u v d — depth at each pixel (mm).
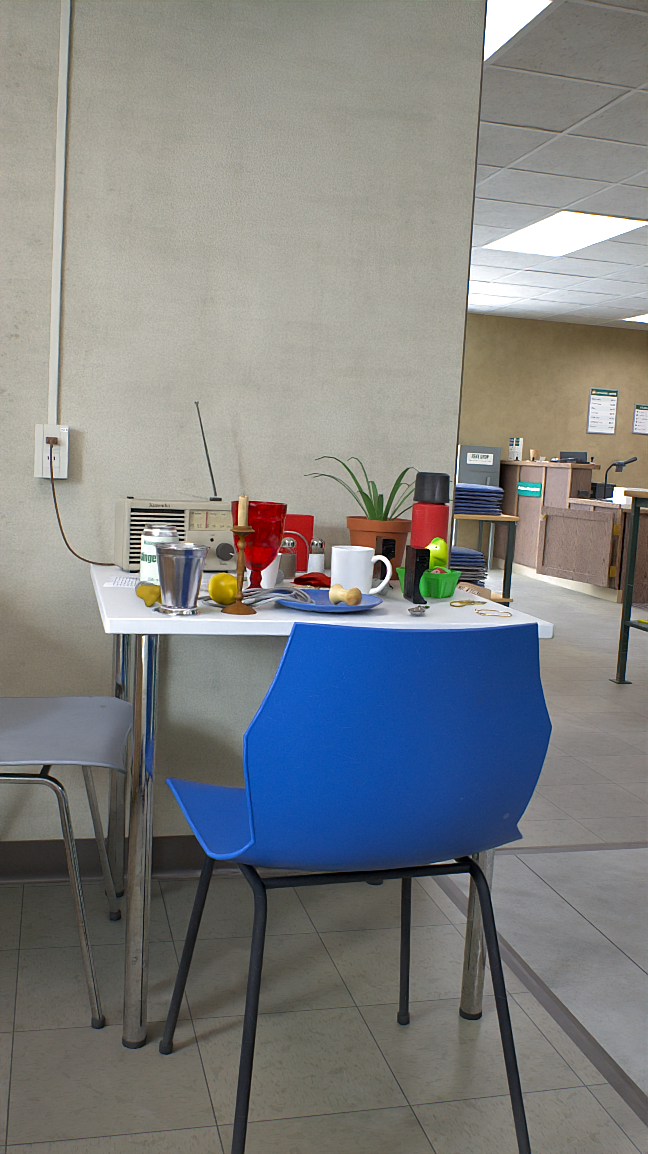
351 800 1315
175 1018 1725
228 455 2385
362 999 1956
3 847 2369
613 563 8105
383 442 2469
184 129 2271
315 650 1259
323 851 1342
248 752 1281
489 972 2087
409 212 2415
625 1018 1933
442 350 2476
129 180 2257
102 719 2086
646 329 10546
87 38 2199
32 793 2373
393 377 2455
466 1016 1903
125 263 2277
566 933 2281
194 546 1709
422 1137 1559
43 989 1925
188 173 2285
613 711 4427
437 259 2445
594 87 3946
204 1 2247
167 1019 1729
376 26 2342
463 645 1299
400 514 2313
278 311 2371
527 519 9635
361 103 2356
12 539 2293
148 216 2276
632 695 4765
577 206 5756
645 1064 1783
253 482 2406
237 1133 1325
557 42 3531
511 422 10353
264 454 2404
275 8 2284
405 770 1323
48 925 2184
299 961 2091
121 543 2172
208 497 2386
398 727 1304
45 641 2338
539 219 6100
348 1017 1890
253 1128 1559
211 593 1778
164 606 1663
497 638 1319
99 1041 1766
